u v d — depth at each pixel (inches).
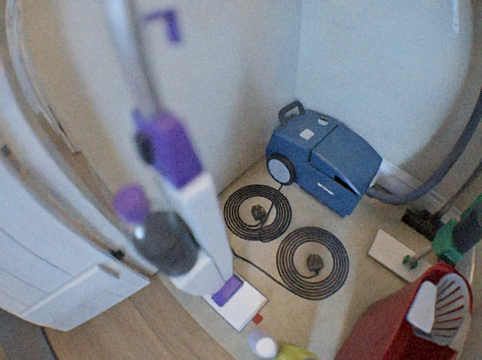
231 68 19.36
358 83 23.31
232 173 30.65
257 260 23.99
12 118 5.80
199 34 14.47
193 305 20.83
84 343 16.55
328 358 15.86
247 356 17.01
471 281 12.68
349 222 26.18
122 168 16.15
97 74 10.58
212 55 16.75
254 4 16.10
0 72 3.80
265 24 18.82
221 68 18.43
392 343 15.04
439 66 13.36
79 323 17.56
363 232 24.99
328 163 22.66
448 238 12.29
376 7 14.57
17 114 5.98
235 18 15.82
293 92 31.67
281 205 28.47
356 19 17.53
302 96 31.43
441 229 14.50
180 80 15.94
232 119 24.05
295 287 21.30
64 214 29.49
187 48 14.55
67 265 12.24
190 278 12.28
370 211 26.92
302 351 11.99
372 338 11.72
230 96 21.62
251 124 27.62
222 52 17.34
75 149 40.83
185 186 8.23
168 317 19.89
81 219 12.26
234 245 25.42
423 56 14.35
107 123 13.10
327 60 24.33
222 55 17.56
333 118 29.87
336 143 24.44
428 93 16.62
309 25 22.36
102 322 18.84
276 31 20.67
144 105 5.99
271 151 29.55
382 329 11.32
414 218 23.67
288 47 24.08
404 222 24.66
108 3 3.33
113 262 15.70
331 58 23.71
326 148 23.82
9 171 6.26
